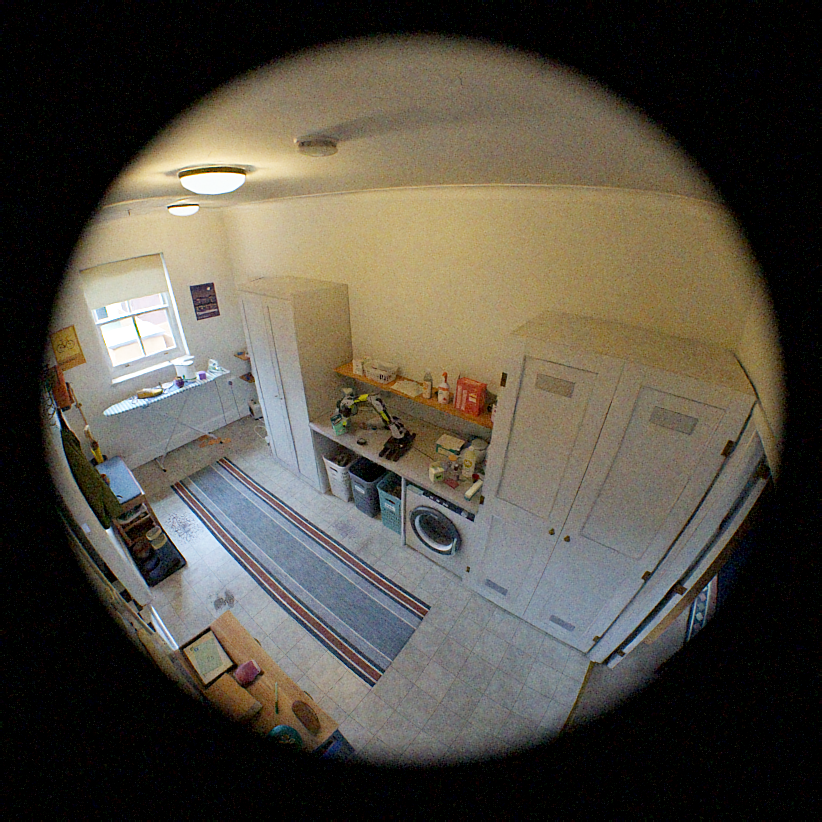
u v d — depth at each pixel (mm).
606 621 1780
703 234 1314
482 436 2587
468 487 2260
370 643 2109
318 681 1872
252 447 4013
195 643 1349
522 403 1590
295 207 2811
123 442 3386
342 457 3215
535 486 1735
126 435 3397
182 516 2991
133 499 2542
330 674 1917
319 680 1878
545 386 1478
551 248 1769
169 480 3415
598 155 859
